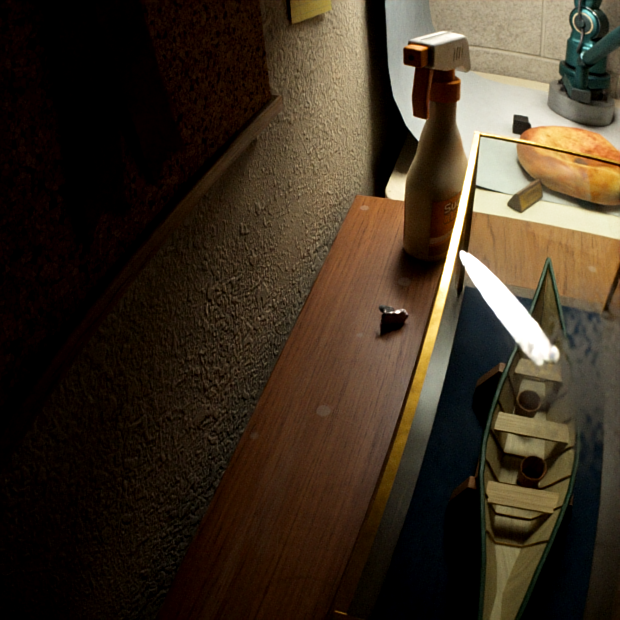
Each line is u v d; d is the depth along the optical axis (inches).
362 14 22.69
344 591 5.58
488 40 40.79
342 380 16.53
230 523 13.23
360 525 12.92
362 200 23.84
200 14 9.32
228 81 11.14
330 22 18.45
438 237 19.30
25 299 6.67
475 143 13.28
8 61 5.29
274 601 11.51
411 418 7.34
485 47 41.47
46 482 8.08
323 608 11.29
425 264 20.25
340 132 22.36
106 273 8.47
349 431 15.14
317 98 18.65
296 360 17.28
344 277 20.05
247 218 14.78
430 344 8.32
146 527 11.72
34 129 6.14
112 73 7.27
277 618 11.16
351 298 19.19
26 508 7.56
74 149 6.95
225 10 10.18
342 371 16.79
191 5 8.92
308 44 16.70
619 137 32.64
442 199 18.19
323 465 14.38
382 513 6.31
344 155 23.61
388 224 22.33
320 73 18.45
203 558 12.48
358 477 14.00
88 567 9.40
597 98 33.42
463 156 18.41
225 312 14.46
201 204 12.14
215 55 10.31
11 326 6.46
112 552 10.29
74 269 7.64
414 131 26.99
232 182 13.46
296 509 13.43
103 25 6.69
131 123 8.24
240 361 16.04
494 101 36.82
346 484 13.87
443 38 14.80
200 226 12.29
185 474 13.49
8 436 6.38
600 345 7.89
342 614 5.35
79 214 7.51
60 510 8.49
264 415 15.79
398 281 19.65
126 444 10.58
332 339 17.82
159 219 9.63
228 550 12.63
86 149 7.18
